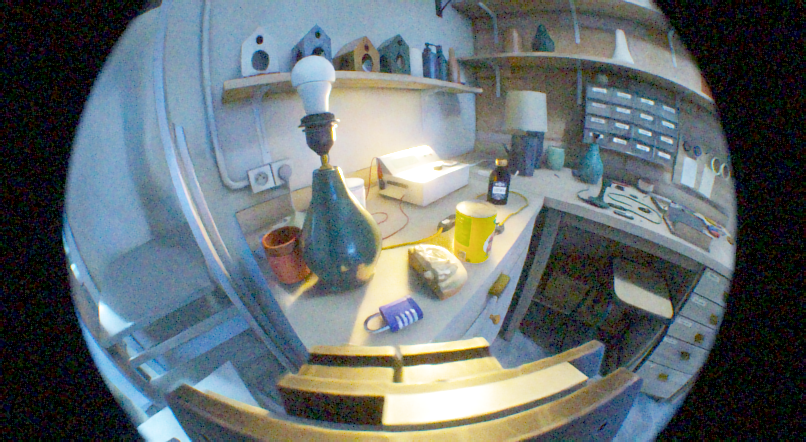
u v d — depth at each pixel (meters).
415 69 0.701
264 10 0.370
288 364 0.502
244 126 0.485
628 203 0.588
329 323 0.296
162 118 0.211
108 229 0.237
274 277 0.390
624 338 0.708
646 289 0.473
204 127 0.404
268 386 0.507
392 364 0.052
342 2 0.513
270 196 0.607
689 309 0.290
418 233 0.512
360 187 0.513
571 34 0.682
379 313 0.297
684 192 0.516
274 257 0.333
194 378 0.305
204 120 0.397
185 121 0.359
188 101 0.345
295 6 0.424
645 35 0.349
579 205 0.594
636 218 0.484
